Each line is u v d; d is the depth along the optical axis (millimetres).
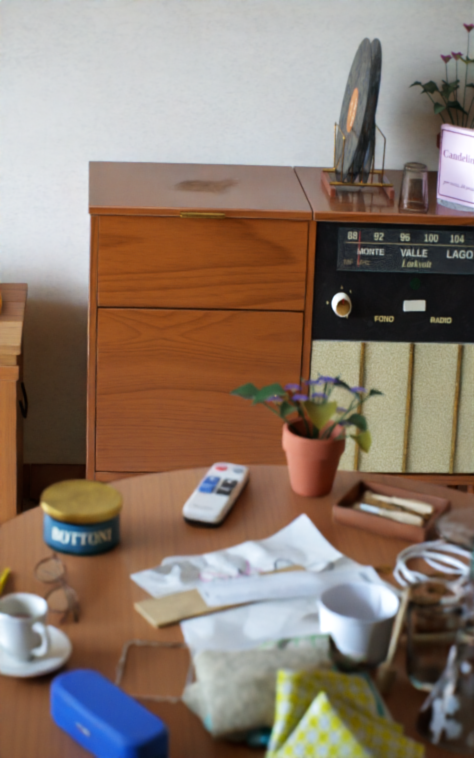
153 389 3883
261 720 1790
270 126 4160
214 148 4164
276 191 3935
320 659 1847
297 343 3880
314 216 3796
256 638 2027
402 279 3866
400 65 4143
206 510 2310
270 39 4101
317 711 1767
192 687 1876
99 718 1766
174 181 3977
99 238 3779
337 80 4141
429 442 3977
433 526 2302
